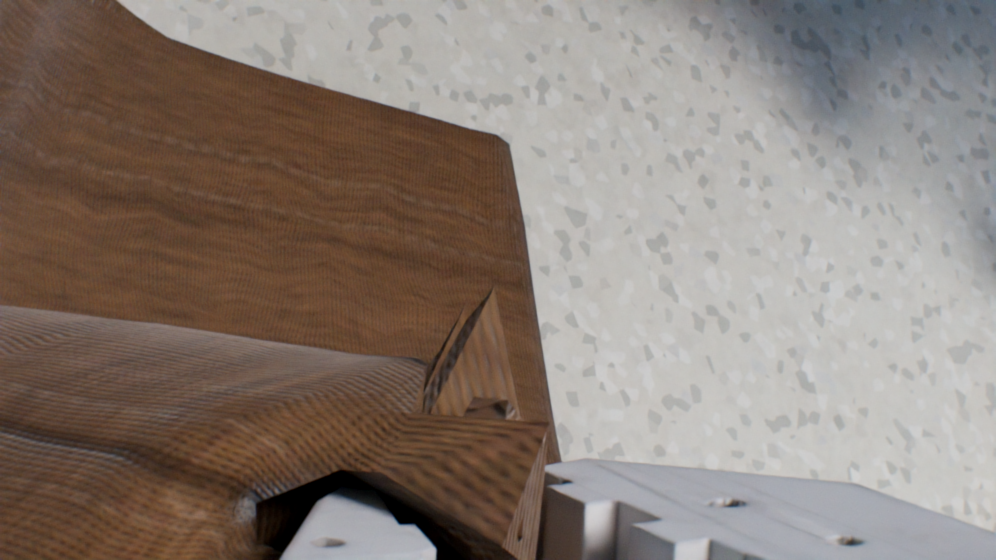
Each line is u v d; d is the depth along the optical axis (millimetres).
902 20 389
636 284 333
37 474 138
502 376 140
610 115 343
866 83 378
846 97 374
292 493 145
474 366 139
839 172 366
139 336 156
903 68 385
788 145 362
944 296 368
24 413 145
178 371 147
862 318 356
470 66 332
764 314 345
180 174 290
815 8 378
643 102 348
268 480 136
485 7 338
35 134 271
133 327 159
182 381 145
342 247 302
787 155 361
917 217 372
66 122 276
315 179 303
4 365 153
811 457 339
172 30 305
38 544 133
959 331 367
